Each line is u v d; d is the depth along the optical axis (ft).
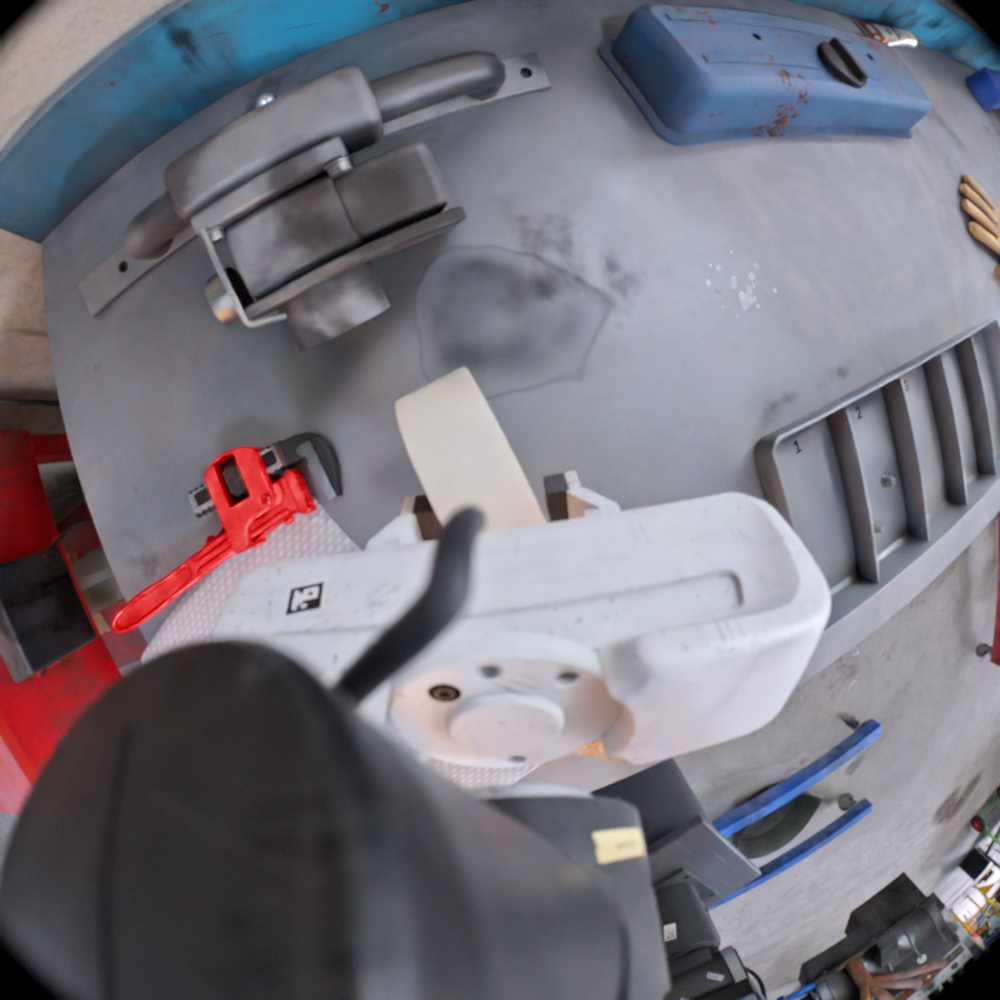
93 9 0.291
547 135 0.873
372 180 0.629
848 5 0.689
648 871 0.218
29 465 1.499
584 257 0.913
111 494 0.935
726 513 0.465
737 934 4.838
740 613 0.346
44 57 0.309
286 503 0.885
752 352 0.947
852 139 0.870
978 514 1.030
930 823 4.909
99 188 0.822
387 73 0.834
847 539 0.996
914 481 0.926
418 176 0.641
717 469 0.975
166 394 0.914
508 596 0.424
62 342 0.878
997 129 0.812
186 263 0.878
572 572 0.436
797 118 0.808
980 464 0.976
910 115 0.720
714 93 0.692
